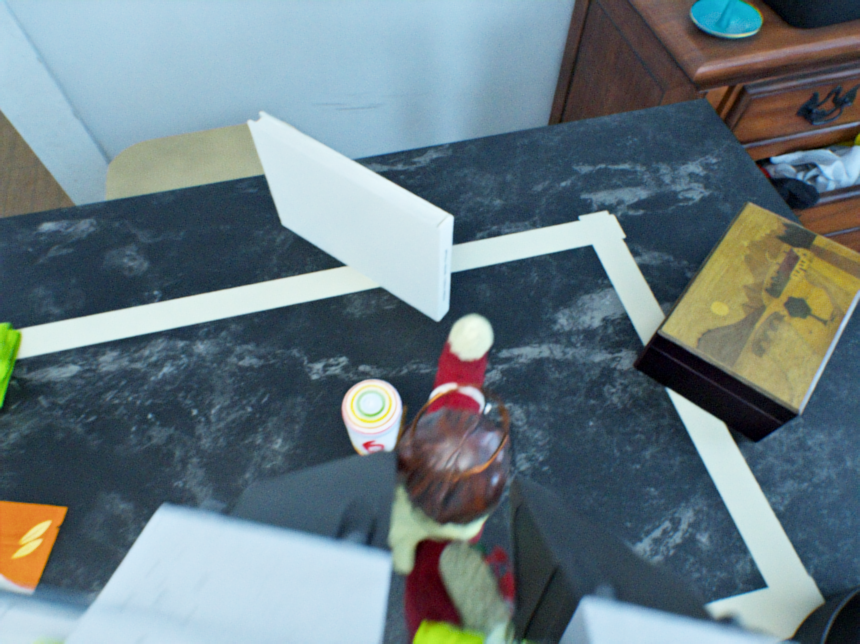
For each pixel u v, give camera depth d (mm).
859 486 501
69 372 562
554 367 562
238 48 1066
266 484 122
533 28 1188
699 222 658
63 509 491
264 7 1016
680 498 496
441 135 1366
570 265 627
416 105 1275
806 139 1008
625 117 752
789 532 481
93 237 650
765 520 486
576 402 543
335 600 91
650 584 119
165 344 578
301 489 124
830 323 503
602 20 1063
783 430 527
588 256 633
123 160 1082
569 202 675
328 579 94
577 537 135
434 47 1166
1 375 541
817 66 863
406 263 541
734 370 479
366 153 1354
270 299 605
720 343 492
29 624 87
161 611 83
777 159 1032
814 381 475
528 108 1365
